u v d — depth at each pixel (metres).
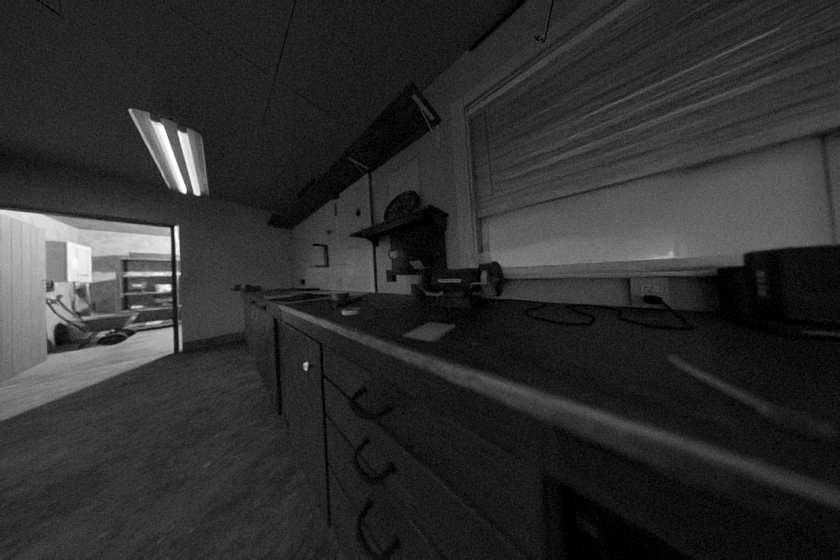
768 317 0.313
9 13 0.677
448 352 0.261
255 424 0.929
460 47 0.828
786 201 0.414
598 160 0.574
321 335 0.513
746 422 0.128
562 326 0.363
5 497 0.642
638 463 0.123
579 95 0.602
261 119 1.158
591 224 0.631
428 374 0.247
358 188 1.456
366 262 1.404
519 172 0.729
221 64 0.859
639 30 0.513
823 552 0.086
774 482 0.092
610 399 0.155
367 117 1.172
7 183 1.382
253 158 1.520
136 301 3.075
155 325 3.023
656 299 0.444
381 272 1.322
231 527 0.541
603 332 0.320
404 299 0.883
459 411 0.219
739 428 0.123
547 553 0.167
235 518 0.562
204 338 2.088
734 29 0.450
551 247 0.708
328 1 0.676
